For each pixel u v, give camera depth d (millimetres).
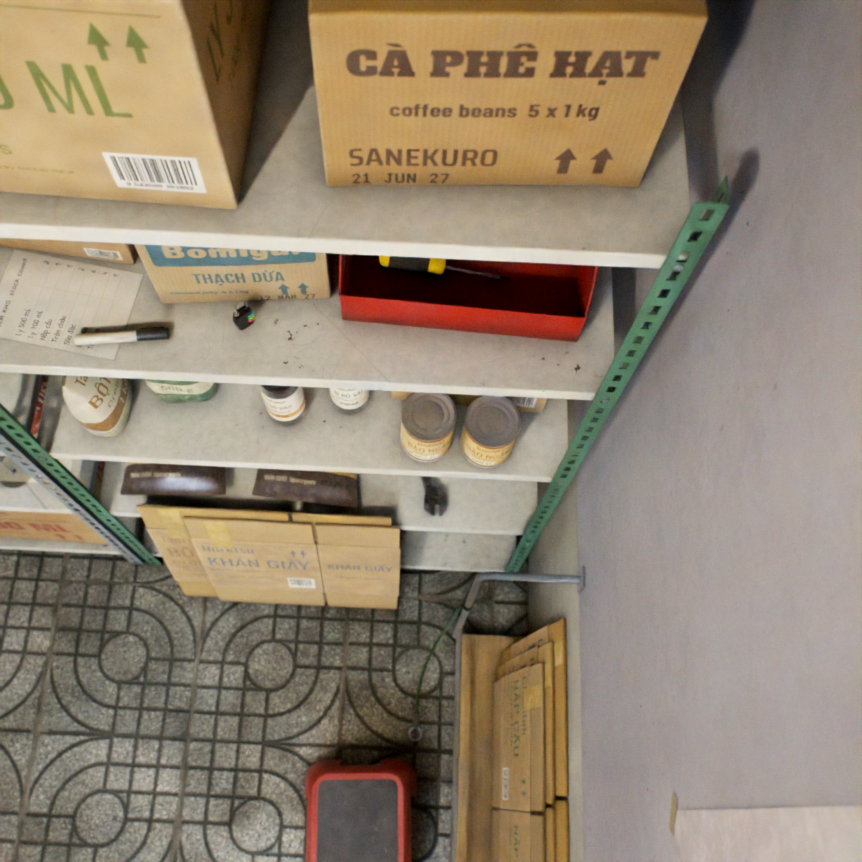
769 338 927
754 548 940
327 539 2171
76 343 1383
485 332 1409
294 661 2534
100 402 1643
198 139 926
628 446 1499
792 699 833
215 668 2525
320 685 2513
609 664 1561
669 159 1070
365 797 2211
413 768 2443
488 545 2530
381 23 828
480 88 903
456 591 2606
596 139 977
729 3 1098
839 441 766
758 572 927
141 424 1783
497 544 2531
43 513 2247
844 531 750
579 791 1762
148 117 899
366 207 1042
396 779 2227
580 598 1841
